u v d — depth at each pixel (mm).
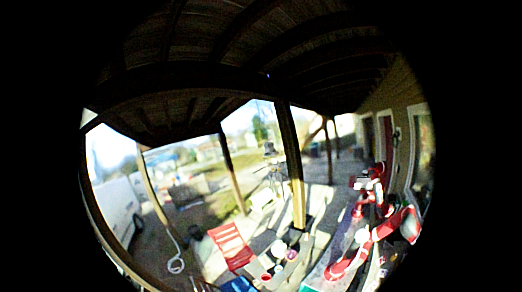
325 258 495
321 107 2487
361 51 245
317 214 1968
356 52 295
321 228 1528
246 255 1061
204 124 2053
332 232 1299
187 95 484
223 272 956
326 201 2272
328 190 2702
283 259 800
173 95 407
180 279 537
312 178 3867
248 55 709
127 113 538
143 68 186
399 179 477
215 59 505
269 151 818
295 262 709
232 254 1092
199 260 1160
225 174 8033
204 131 2054
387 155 1134
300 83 1205
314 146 6028
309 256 1030
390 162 971
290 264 701
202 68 458
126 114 533
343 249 479
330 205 2059
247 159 13135
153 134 1327
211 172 10228
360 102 2049
